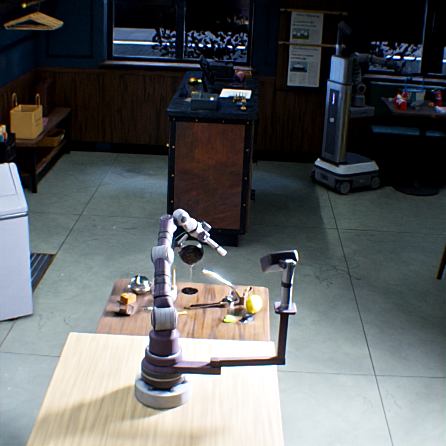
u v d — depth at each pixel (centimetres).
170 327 219.5
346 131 654.8
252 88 592.2
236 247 542.9
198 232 244.6
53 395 225.8
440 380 386.9
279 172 718.4
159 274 224.0
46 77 707.6
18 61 668.4
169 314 218.8
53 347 401.3
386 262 529.5
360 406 362.9
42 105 691.6
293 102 733.0
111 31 730.1
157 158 743.9
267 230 576.7
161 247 227.7
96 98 738.1
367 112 662.9
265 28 709.2
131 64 722.8
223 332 270.2
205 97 517.1
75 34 717.3
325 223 596.4
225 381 238.4
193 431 213.1
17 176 413.8
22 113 616.1
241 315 282.9
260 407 225.8
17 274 419.0
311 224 592.9
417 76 734.6
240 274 500.4
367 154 714.8
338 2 697.2
